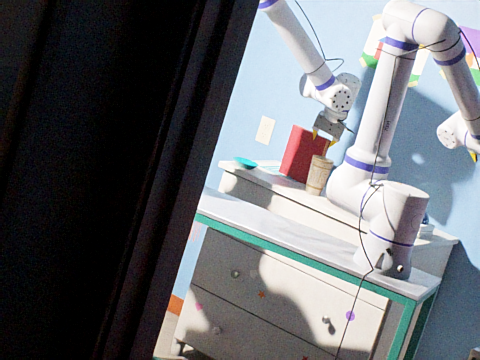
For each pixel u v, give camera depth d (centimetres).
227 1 156.9
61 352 164.5
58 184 152.6
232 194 507.0
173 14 154.0
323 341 485.8
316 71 468.1
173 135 157.9
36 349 161.1
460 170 501.7
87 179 156.9
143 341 167.7
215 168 564.4
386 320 473.6
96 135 155.2
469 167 499.6
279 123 546.1
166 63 154.7
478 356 455.7
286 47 543.5
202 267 515.5
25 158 142.9
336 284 482.3
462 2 499.9
